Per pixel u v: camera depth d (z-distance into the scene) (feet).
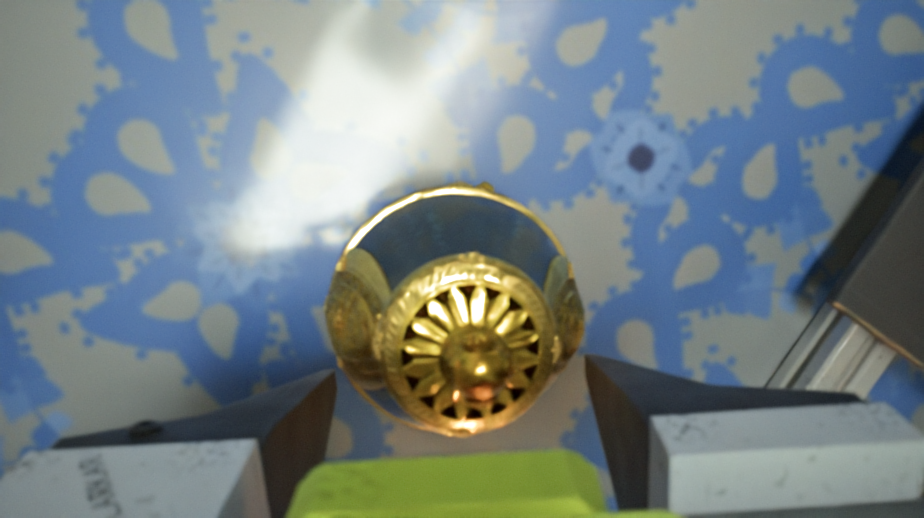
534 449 0.788
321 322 0.742
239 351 0.738
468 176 0.735
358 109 0.714
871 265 0.703
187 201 0.710
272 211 0.720
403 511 0.236
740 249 0.778
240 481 0.332
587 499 0.241
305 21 0.696
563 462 0.256
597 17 0.725
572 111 0.736
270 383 0.746
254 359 0.741
